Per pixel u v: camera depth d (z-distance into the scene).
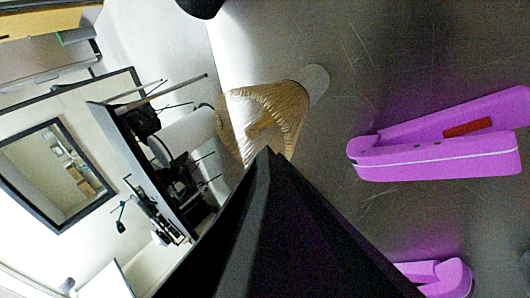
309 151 0.219
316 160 0.220
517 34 0.074
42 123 1.735
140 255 2.913
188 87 1.914
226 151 2.138
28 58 2.288
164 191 1.451
